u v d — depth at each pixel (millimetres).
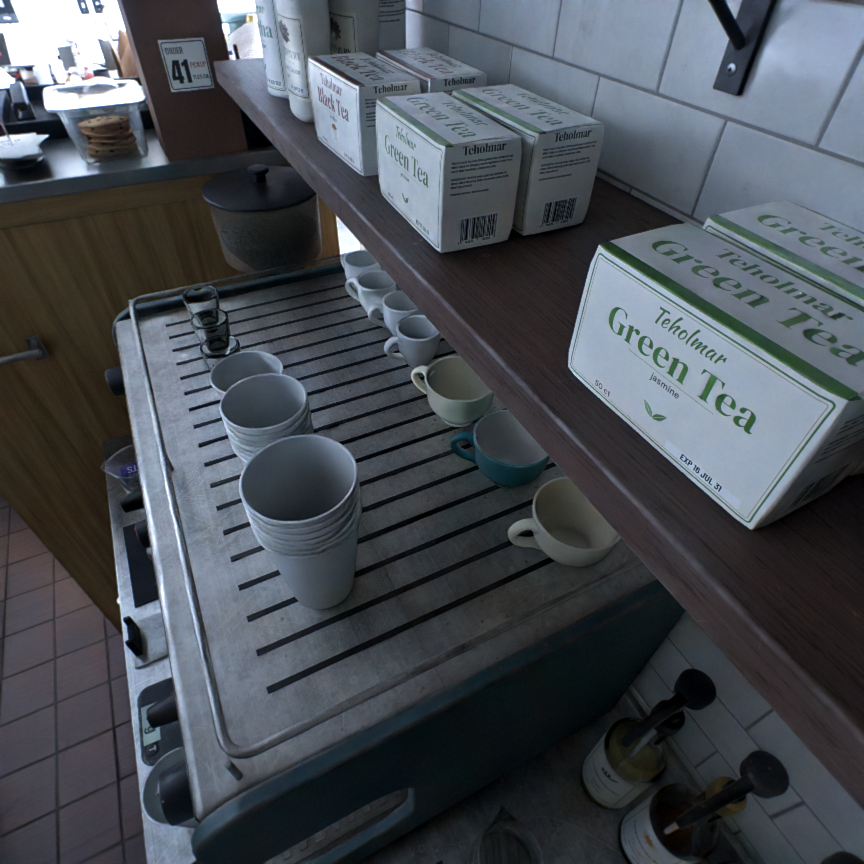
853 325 226
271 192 920
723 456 245
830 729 198
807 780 557
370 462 636
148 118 1165
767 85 391
